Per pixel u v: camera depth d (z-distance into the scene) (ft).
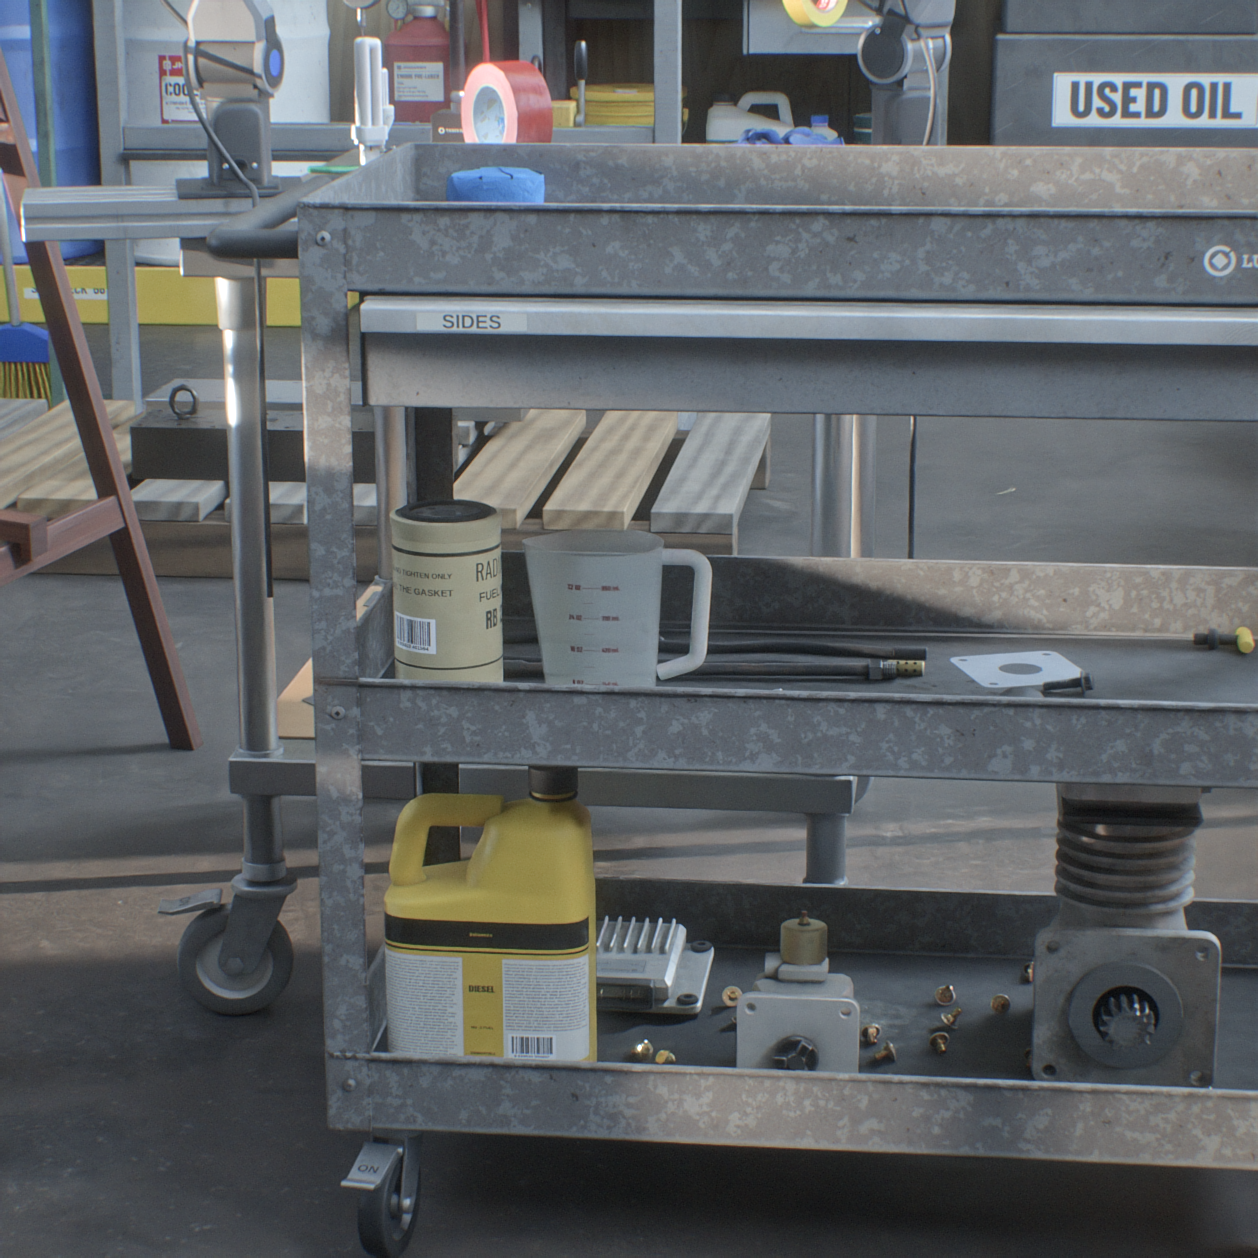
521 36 24.659
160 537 16.747
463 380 7.992
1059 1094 8.343
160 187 9.934
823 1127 8.456
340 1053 8.561
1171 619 9.510
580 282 7.878
